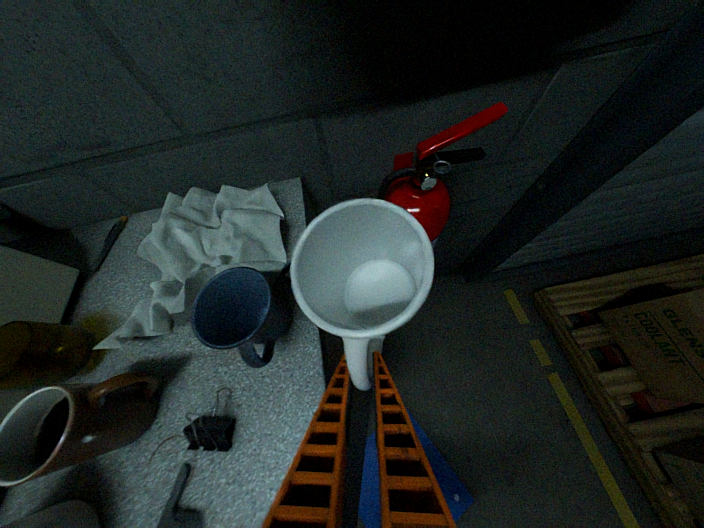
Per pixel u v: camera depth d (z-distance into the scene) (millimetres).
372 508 870
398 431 103
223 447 253
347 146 406
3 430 207
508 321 1125
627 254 1209
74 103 278
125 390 258
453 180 547
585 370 939
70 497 255
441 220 407
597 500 826
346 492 266
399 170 355
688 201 811
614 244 1149
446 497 862
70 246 424
